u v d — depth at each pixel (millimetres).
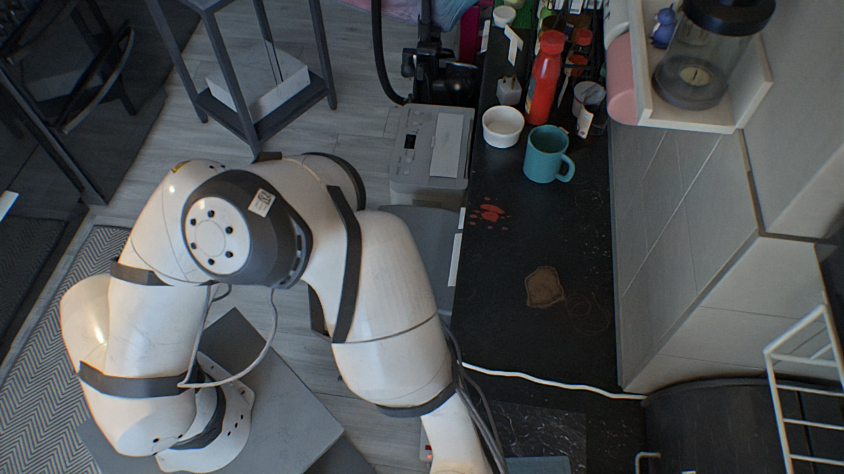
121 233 2248
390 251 518
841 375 482
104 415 645
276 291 2103
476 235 1141
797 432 762
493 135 1235
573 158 1249
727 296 666
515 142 1267
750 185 603
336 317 528
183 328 650
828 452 744
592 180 1214
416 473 1748
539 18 1415
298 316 2046
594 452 909
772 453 754
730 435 785
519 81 1387
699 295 697
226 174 499
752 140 622
